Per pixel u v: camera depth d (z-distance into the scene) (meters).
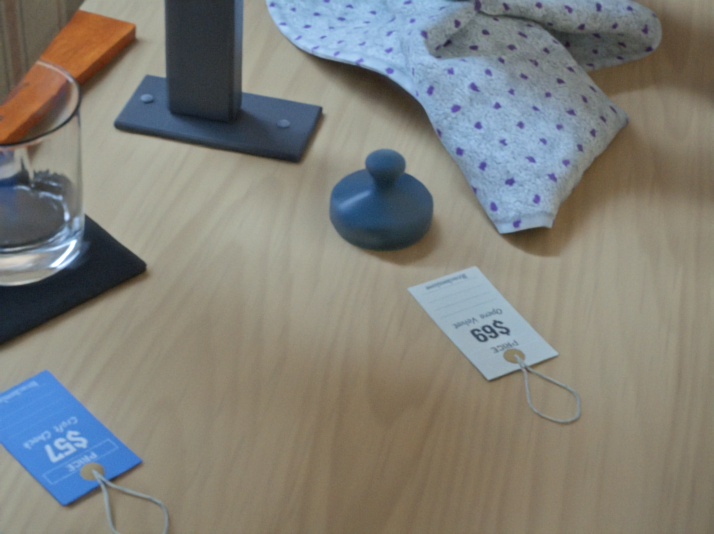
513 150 0.825
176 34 0.847
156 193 0.833
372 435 0.695
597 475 0.683
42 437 0.678
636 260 0.814
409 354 0.741
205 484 0.663
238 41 0.854
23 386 0.702
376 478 0.673
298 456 0.681
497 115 0.835
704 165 0.893
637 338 0.762
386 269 0.793
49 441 0.676
